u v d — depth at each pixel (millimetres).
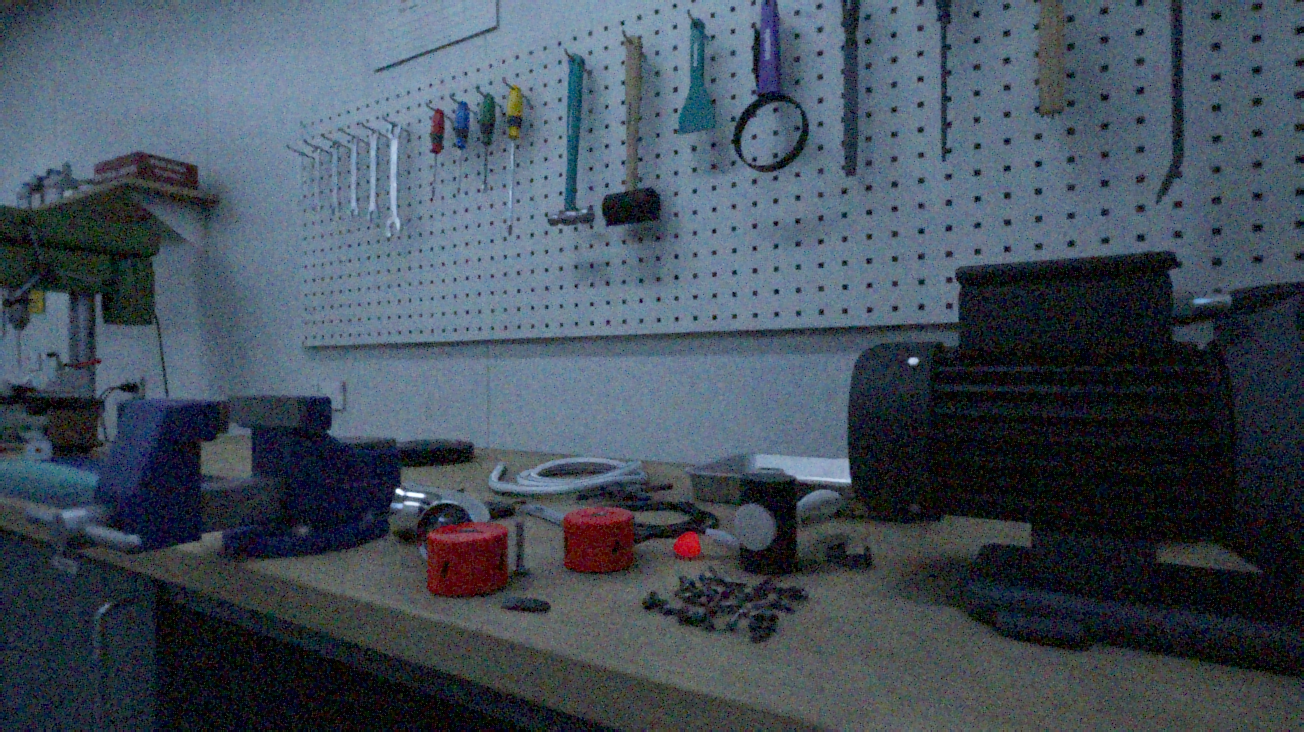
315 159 1749
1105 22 868
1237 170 801
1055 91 840
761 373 1140
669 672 380
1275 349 387
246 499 615
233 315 2004
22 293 1687
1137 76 851
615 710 390
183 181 1990
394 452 737
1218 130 810
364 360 1687
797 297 1082
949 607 479
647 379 1257
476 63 1448
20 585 952
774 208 1101
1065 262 447
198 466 566
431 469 1155
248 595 591
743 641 422
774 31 1044
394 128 1587
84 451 1366
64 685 874
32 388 1605
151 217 2238
